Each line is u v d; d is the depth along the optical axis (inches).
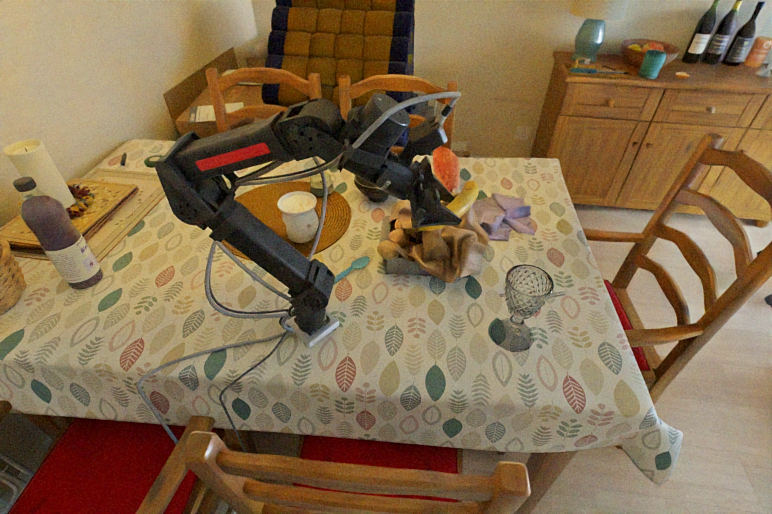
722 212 41.57
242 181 28.46
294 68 64.93
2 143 44.57
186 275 39.64
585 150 89.22
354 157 22.59
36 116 47.96
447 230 37.89
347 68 64.13
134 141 59.50
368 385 31.17
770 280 83.53
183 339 34.03
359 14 64.80
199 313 36.18
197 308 36.60
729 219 40.63
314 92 56.54
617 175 91.63
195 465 19.01
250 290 38.28
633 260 54.18
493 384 31.25
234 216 27.68
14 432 49.26
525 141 106.79
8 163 45.40
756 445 58.75
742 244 38.62
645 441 31.53
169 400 34.18
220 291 38.15
